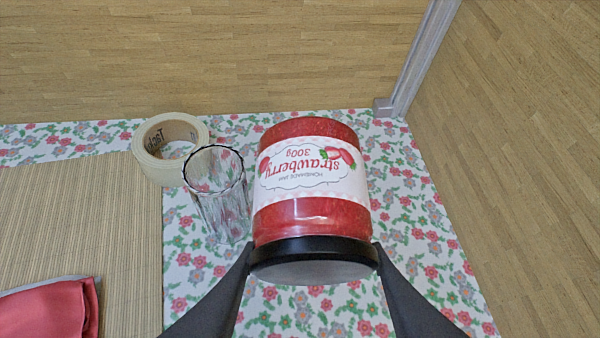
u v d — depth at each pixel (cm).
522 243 34.5
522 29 32.6
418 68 50.9
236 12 41.4
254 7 41.2
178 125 49.0
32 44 41.1
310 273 15.3
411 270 42.6
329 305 39.2
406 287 13.9
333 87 54.8
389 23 46.0
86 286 36.1
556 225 30.4
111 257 40.1
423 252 44.3
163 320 36.8
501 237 37.5
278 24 43.7
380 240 44.8
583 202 27.7
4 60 42.4
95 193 45.1
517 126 34.1
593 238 27.0
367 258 14.0
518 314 35.7
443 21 44.0
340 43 47.6
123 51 43.7
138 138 45.0
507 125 35.4
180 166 43.2
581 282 28.3
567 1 27.9
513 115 34.5
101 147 50.2
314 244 13.2
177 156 50.4
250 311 38.1
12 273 38.1
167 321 36.8
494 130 37.4
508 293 37.0
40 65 43.7
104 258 39.9
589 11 26.1
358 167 16.7
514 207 35.2
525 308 34.7
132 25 40.9
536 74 31.4
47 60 43.2
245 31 43.8
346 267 14.5
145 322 36.2
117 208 44.0
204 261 41.1
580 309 28.6
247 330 36.9
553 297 31.2
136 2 38.7
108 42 42.4
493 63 36.9
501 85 35.9
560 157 29.5
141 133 45.6
